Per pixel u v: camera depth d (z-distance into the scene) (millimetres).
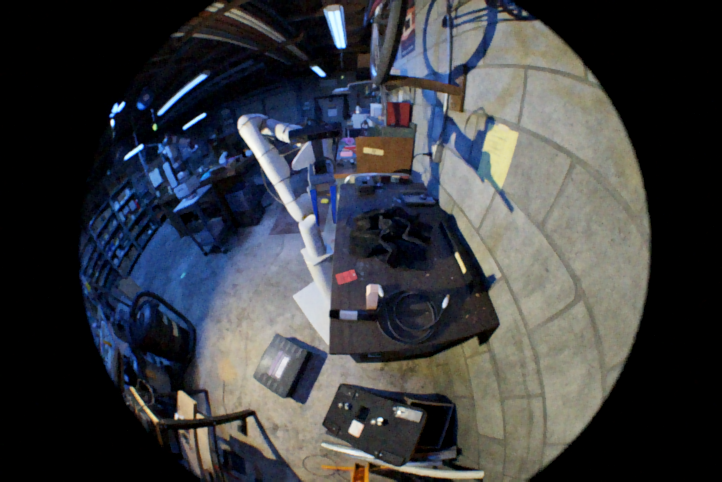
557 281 216
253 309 1243
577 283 157
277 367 849
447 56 390
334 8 340
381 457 371
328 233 1898
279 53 1044
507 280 406
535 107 173
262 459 349
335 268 588
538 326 256
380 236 622
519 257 353
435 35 357
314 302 1311
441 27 277
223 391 687
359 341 416
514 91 209
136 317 380
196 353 841
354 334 430
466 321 434
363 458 459
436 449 392
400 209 800
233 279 1447
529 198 298
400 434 456
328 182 377
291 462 398
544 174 230
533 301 288
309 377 909
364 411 754
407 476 332
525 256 330
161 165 1188
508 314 380
